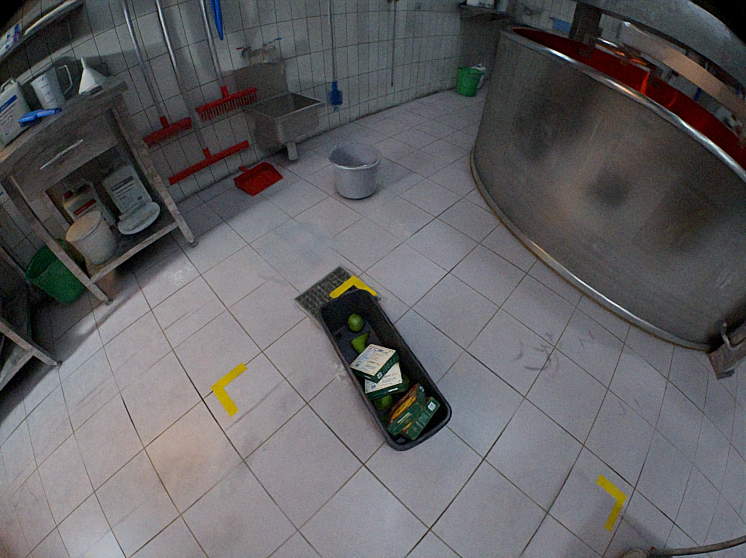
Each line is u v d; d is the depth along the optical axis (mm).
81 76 859
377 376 934
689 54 820
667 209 825
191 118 1479
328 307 1043
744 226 601
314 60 1783
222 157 1739
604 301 1269
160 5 882
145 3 848
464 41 2658
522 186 1388
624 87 713
